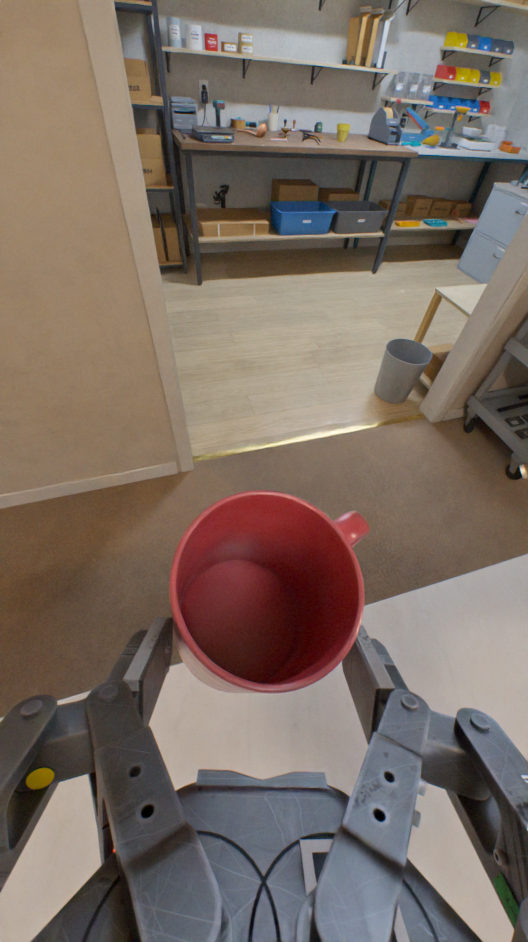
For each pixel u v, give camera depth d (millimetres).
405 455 1789
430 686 366
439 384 1847
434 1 2469
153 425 1352
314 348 2375
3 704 1020
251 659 199
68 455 1337
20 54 590
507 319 1500
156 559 1342
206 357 2220
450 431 1932
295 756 322
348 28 2452
